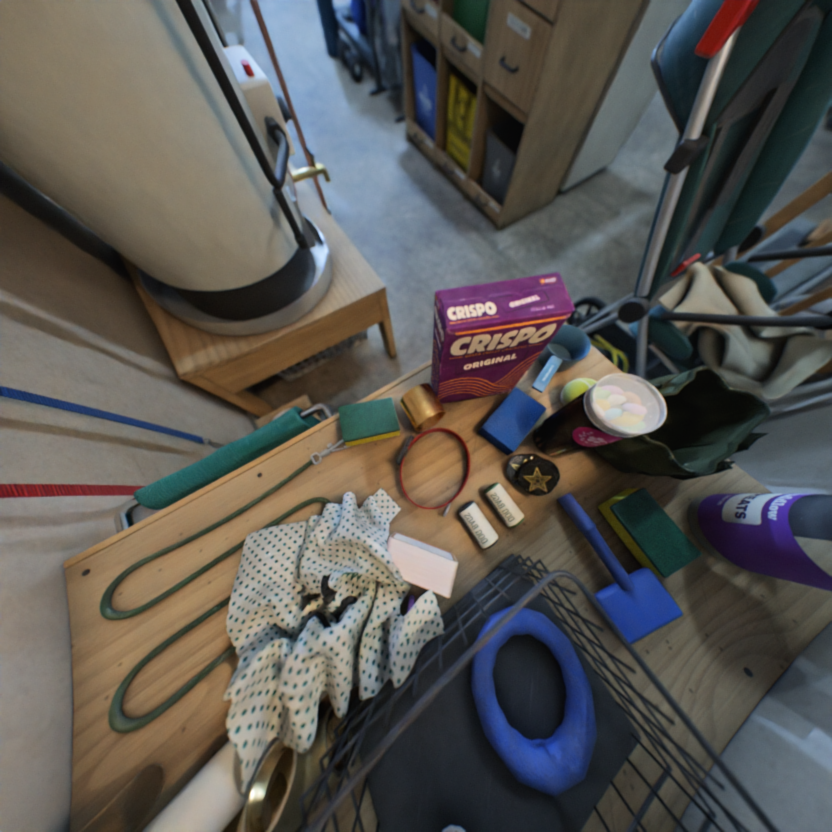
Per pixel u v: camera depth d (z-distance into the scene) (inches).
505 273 63.38
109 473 19.33
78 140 19.29
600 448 16.02
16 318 21.36
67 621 14.14
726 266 32.58
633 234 67.90
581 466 17.06
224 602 13.94
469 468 16.02
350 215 70.02
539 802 11.87
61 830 11.96
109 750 12.59
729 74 19.93
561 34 44.58
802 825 10.94
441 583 12.14
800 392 36.60
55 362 21.36
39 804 11.81
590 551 15.25
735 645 14.03
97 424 20.79
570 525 15.73
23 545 14.40
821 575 11.80
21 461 16.20
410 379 19.33
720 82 20.26
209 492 16.19
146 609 14.03
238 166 23.92
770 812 11.35
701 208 29.05
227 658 13.42
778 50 23.19
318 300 35.76
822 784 11.33
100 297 30.43
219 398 38.74
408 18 64.60
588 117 59.15
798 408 33.26
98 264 34.25
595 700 12.91
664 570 13.90
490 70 53.30
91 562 14.94
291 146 28.73
